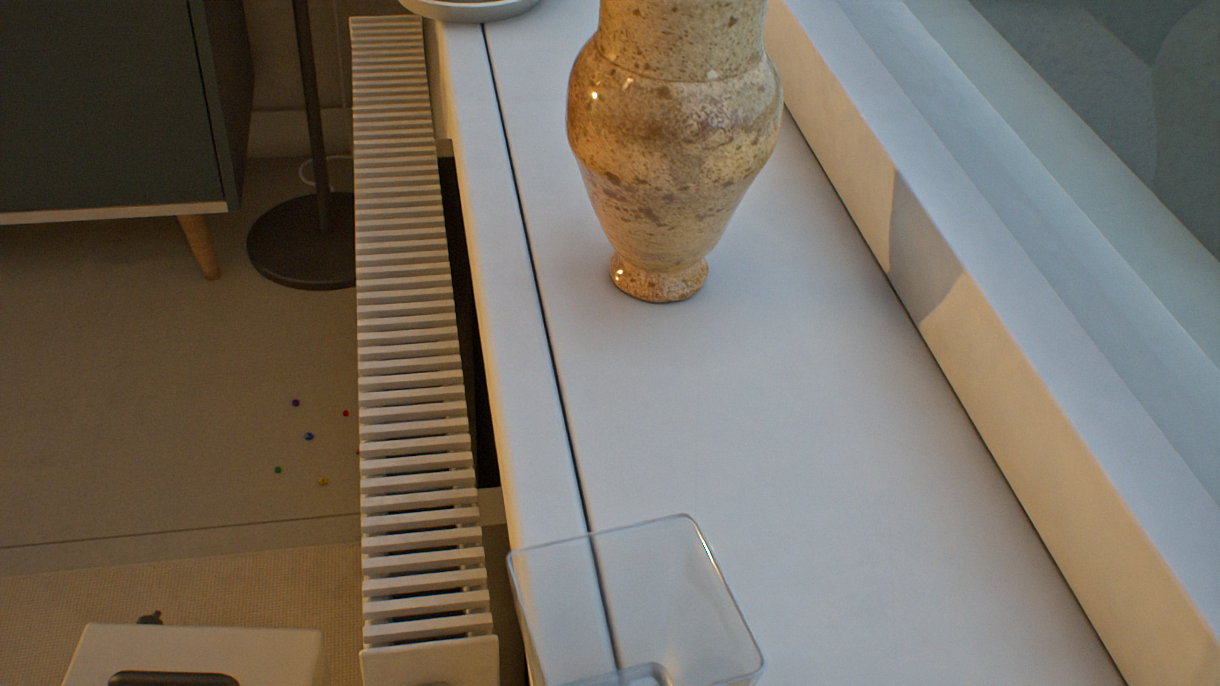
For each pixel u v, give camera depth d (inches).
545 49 28.25
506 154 24.56
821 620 15.66
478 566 24.19
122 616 54.87
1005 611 15.90
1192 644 13.64
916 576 16.30
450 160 40.21
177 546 58.59
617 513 16.96
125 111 65.09
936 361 19.90
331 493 61.75
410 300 30.51
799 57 25.32
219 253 77.56
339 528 59.94
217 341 70.73
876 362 19.81
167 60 63.66
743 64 17.79
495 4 28.58
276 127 85.46
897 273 21.08
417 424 26.74
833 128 23.65
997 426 17.85
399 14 82.14
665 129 17.62
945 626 15.67
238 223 80.29
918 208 20.03
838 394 19.14
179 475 62.26
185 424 65.20
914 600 15.98
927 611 15.85
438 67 60.02
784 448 18.13
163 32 62.65
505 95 26.41
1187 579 13.87
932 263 19.65
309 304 73.84
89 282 74.59
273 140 86.07
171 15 62.15
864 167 22.22
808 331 20.37
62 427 64.61
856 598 15.96
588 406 18.67
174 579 56.64
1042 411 16.53
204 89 65.55
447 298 30.67
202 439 64.37
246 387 67.73
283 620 55.09
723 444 18.14
